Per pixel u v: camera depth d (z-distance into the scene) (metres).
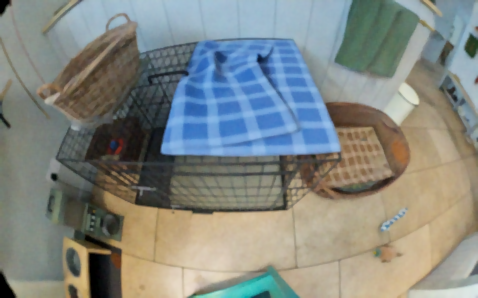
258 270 0.718
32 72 0.335
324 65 0.797
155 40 0.648
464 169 0.847
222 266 0.731
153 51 0.698
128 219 0.842
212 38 0.680
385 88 0.877
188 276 0.693
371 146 0.976
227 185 0.907
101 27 0.502
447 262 0.391
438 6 1.021
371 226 0.786
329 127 0.385
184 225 0.846
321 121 0.395
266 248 0.781
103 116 0.398
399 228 0.741
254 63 0.466
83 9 0.371
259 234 0.822
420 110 1.313
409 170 0.951
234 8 0.560
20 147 0.311
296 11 0.563
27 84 0.317
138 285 0.624
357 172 0.880
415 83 1.615
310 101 0.431
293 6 0.544
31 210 0.331
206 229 0.838
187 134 0.375
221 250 0.778
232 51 0.546
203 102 0.427
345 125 1.106
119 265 0.663
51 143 0.573
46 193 0.488
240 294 0.545
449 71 1.290
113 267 0.654
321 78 0.873
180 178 0.934
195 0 0.513
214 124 0.388
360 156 0.934
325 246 0.762
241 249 0.781
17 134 0.286
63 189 0.645
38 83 0.408
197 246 0.787
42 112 0.482
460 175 0.826
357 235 0.771
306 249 0.764
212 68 0.452
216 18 0.596
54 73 0.528
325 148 0.355
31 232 0.275
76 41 0.501
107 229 0.776
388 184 0.799
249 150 0.357
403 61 0.668
